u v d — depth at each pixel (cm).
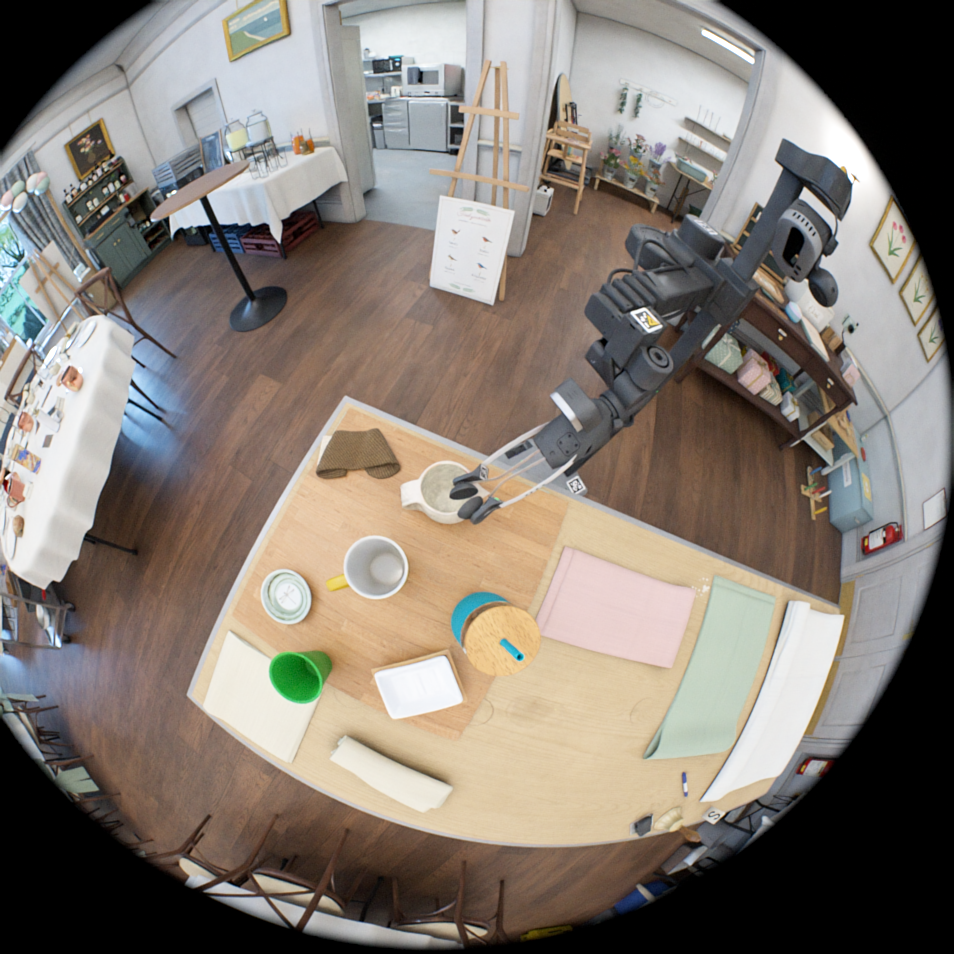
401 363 162.1
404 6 131.2
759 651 34.3
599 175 274.3
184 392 159.1
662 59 98.0
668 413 148.6
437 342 167.9
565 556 50.0
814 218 9.0
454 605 47.1
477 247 158.3
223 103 125.2
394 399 152.8
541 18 46.2
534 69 79.9
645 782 25.6
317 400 153.4
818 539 103.1
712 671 35.6
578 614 45.2
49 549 48.0
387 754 34.8
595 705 37.5
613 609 45.1
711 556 47.5
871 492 70.9
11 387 68.2
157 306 204.3
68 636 78.7
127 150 138.1
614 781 27.7
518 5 41.9
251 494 132.4
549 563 49.9
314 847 46.3
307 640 43.9
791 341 84.6
